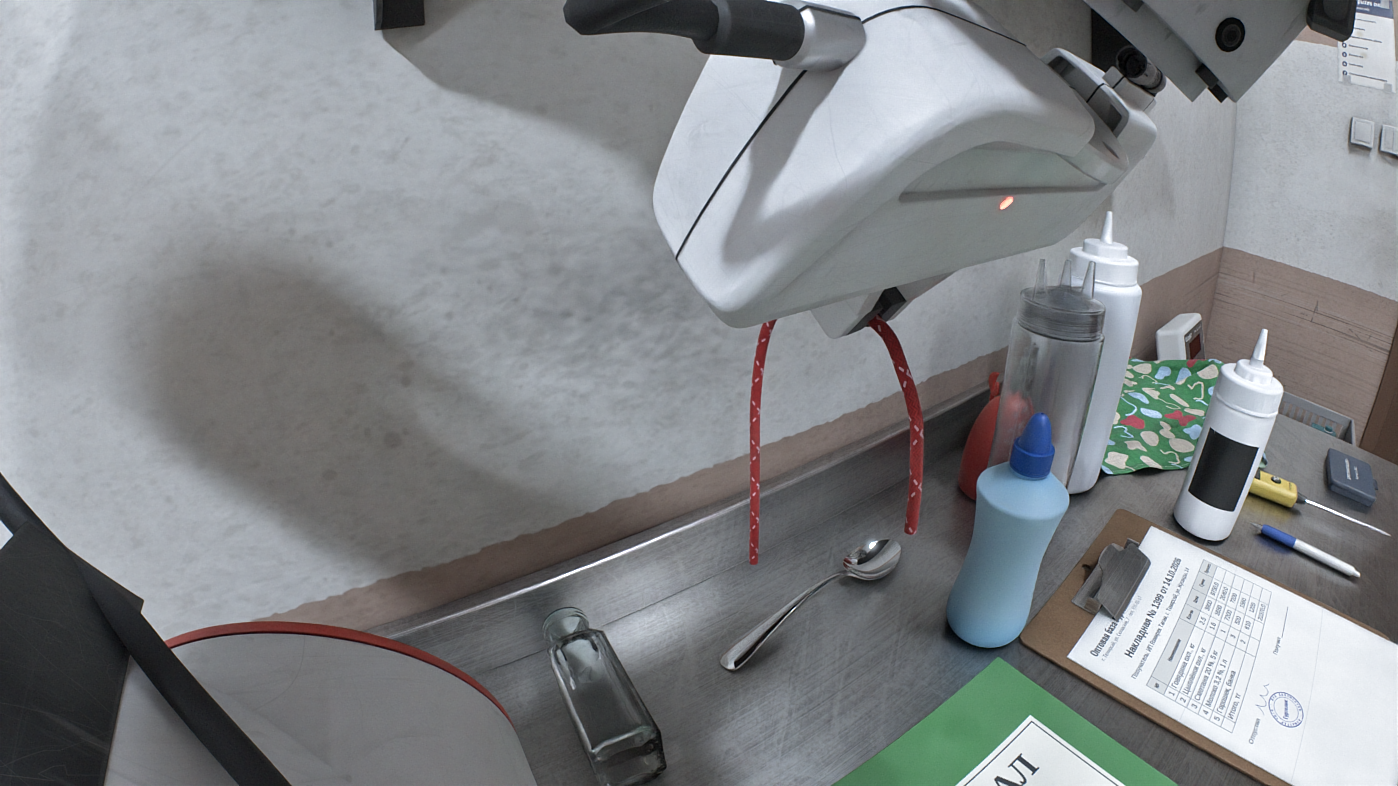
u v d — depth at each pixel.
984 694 0.309
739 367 0.419
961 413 0.584
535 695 0.342
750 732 0.314
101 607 0.054
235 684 0.075
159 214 0.193
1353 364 1.104
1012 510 0.308
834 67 0.083
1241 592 0.338
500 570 0.363
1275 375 1.371
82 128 0.154
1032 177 0.141
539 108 0.285
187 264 0.209
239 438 0.247
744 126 0.098
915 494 0.212
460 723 0.101
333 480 0.284
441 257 0.283
